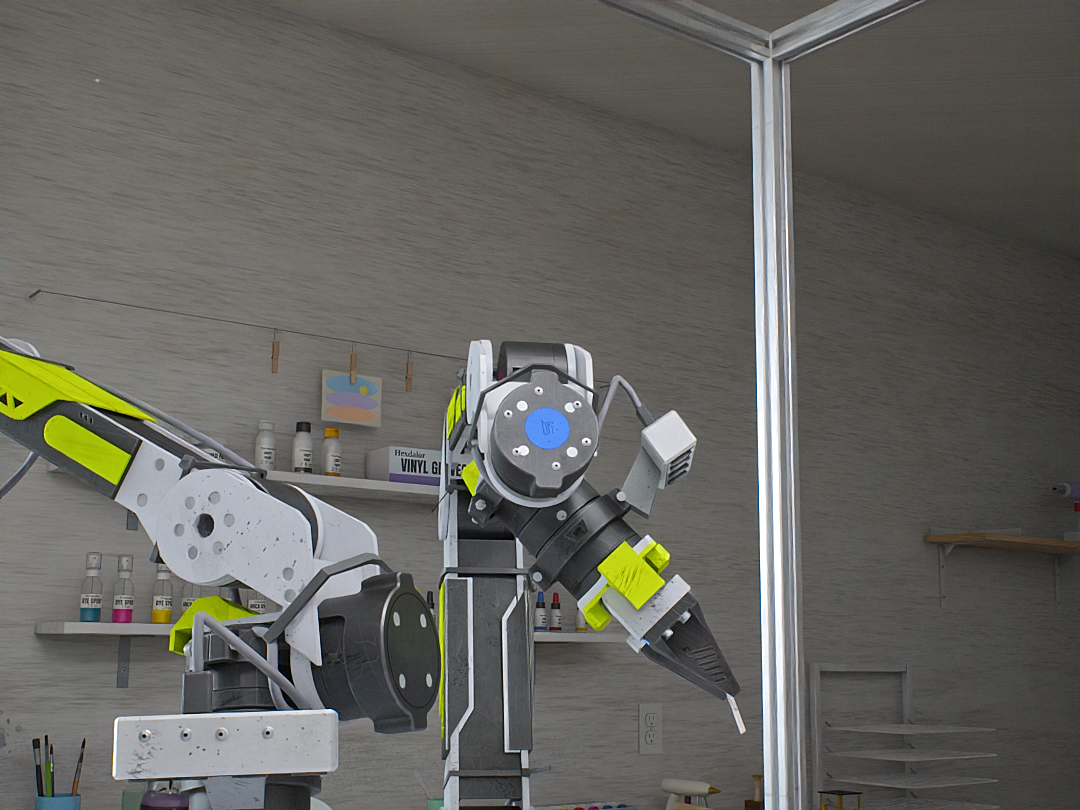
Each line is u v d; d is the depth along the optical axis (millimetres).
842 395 3685
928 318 3959
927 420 3892
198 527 654
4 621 2310
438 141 2991
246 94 2723
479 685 1030
